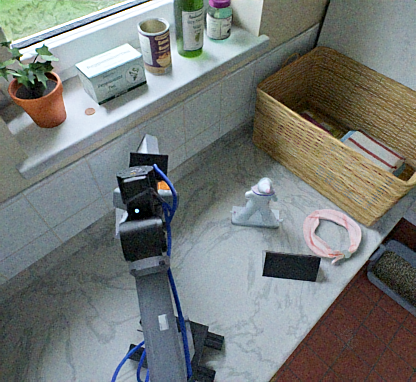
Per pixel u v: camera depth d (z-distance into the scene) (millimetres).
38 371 750
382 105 1116
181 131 950
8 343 783
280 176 1116
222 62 867
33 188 694
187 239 963
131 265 421
